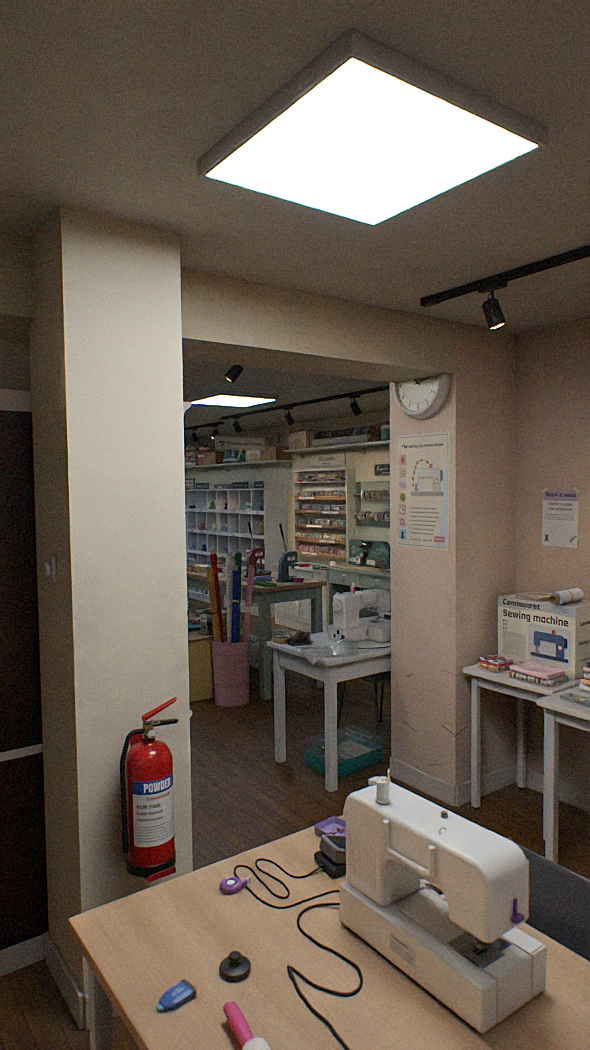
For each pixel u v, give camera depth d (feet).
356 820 4.620
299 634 13.375
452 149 5.244
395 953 4.283
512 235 7.394
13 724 7.666
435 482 11.696
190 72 4.440
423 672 12.127
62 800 7.243
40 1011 7.149
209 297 8.545
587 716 9.055
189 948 4.507
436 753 11.951
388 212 6.429
